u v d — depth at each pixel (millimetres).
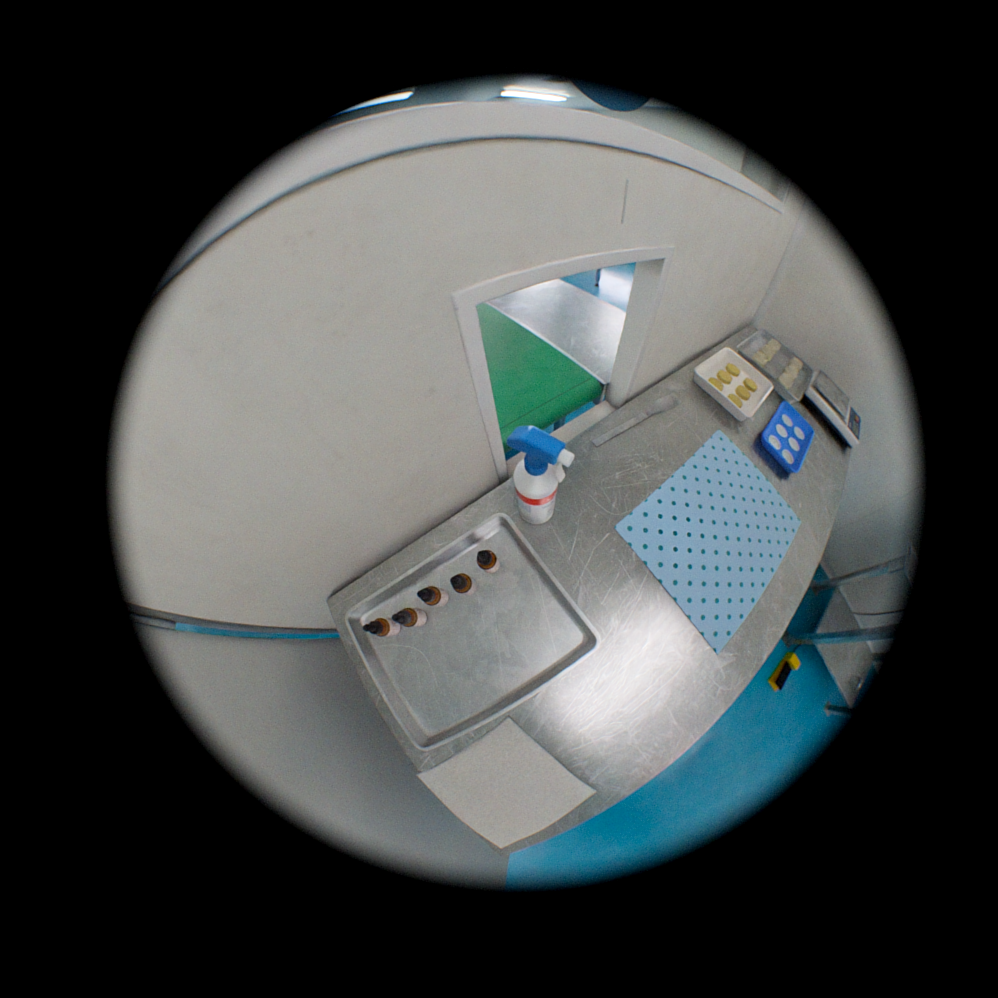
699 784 605
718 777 599
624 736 319
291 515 280
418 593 364
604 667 382
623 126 110
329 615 552
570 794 271
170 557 161
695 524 476
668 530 476
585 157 142
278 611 396
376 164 90
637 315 438
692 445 560
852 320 424
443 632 423
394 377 250
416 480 400
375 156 82
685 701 332
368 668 363
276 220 82
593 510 510
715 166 165
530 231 198
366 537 424
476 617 434
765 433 546
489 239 187
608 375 644
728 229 305
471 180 132
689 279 388
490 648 408
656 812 570
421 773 298
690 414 601
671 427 586
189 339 90
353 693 533
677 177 183
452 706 362
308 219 96
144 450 96
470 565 476
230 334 114
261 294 113
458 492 504
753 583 406
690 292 426
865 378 482
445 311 227
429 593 387
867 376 470
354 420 256
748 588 404
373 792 302
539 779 292
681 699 335
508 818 251
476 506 531
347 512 350
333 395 219
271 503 246
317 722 356
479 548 489
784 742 582
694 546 457
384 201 117
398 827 251
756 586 402
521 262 224
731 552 441
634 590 437
